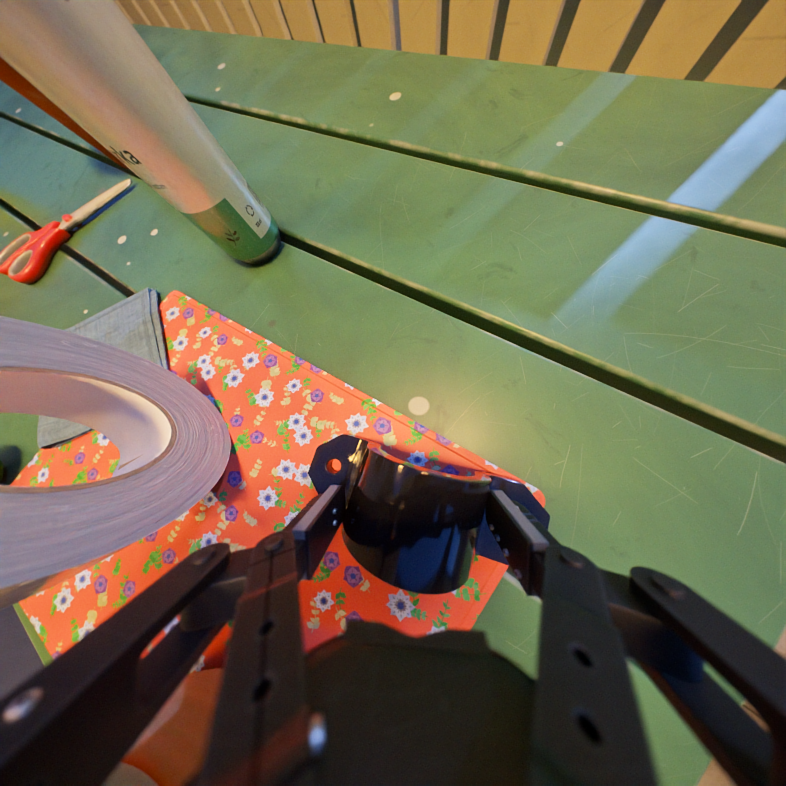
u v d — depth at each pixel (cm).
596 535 10.7
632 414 11.6
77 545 7.1
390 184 17.9
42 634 14.6
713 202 13.2
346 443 12.9
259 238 16.3
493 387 13.1
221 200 13.4
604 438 11.6
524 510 8.6
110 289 21.3
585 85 16.6
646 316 12.5
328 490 9.8
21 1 7.0
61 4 7.4
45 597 15.1
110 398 11.3
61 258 23.8
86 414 11.4
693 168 13.8
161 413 12.2
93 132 10.0
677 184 13.8
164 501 9.8
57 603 14.8
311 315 16.5
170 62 29.2
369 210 17.7
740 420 10.8
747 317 11.6
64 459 17.4
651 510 10.6
